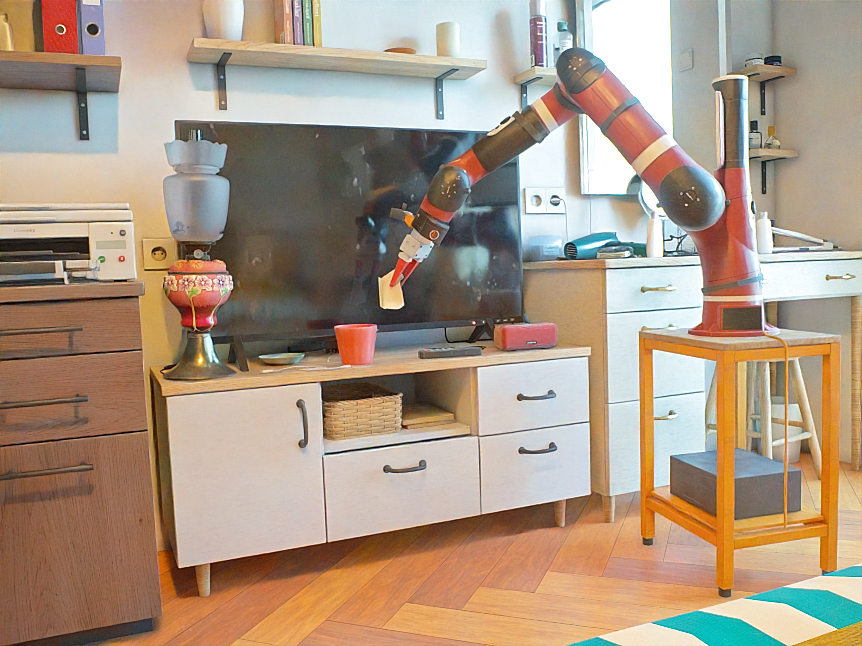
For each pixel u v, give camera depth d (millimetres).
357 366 1885
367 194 2066
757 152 2734
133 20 2004
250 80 2136
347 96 2250
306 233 2006
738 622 278
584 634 1552
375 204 2077
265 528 1790
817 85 2737
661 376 2205
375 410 1954
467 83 2402
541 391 2070
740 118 1774
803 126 2806
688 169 1642
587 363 2125
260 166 1947
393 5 2290
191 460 1713
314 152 2001
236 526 1762
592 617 1625
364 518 1888
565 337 2308
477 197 2198
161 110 2047
